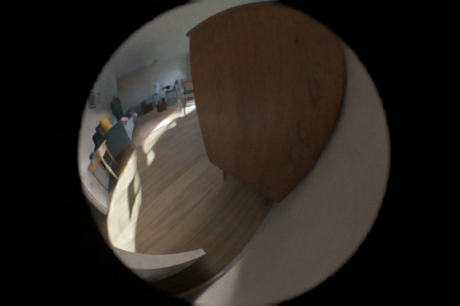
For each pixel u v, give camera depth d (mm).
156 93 3266
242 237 382
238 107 225
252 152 286
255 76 151
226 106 245
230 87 201
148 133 1373
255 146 265
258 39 86
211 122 324
